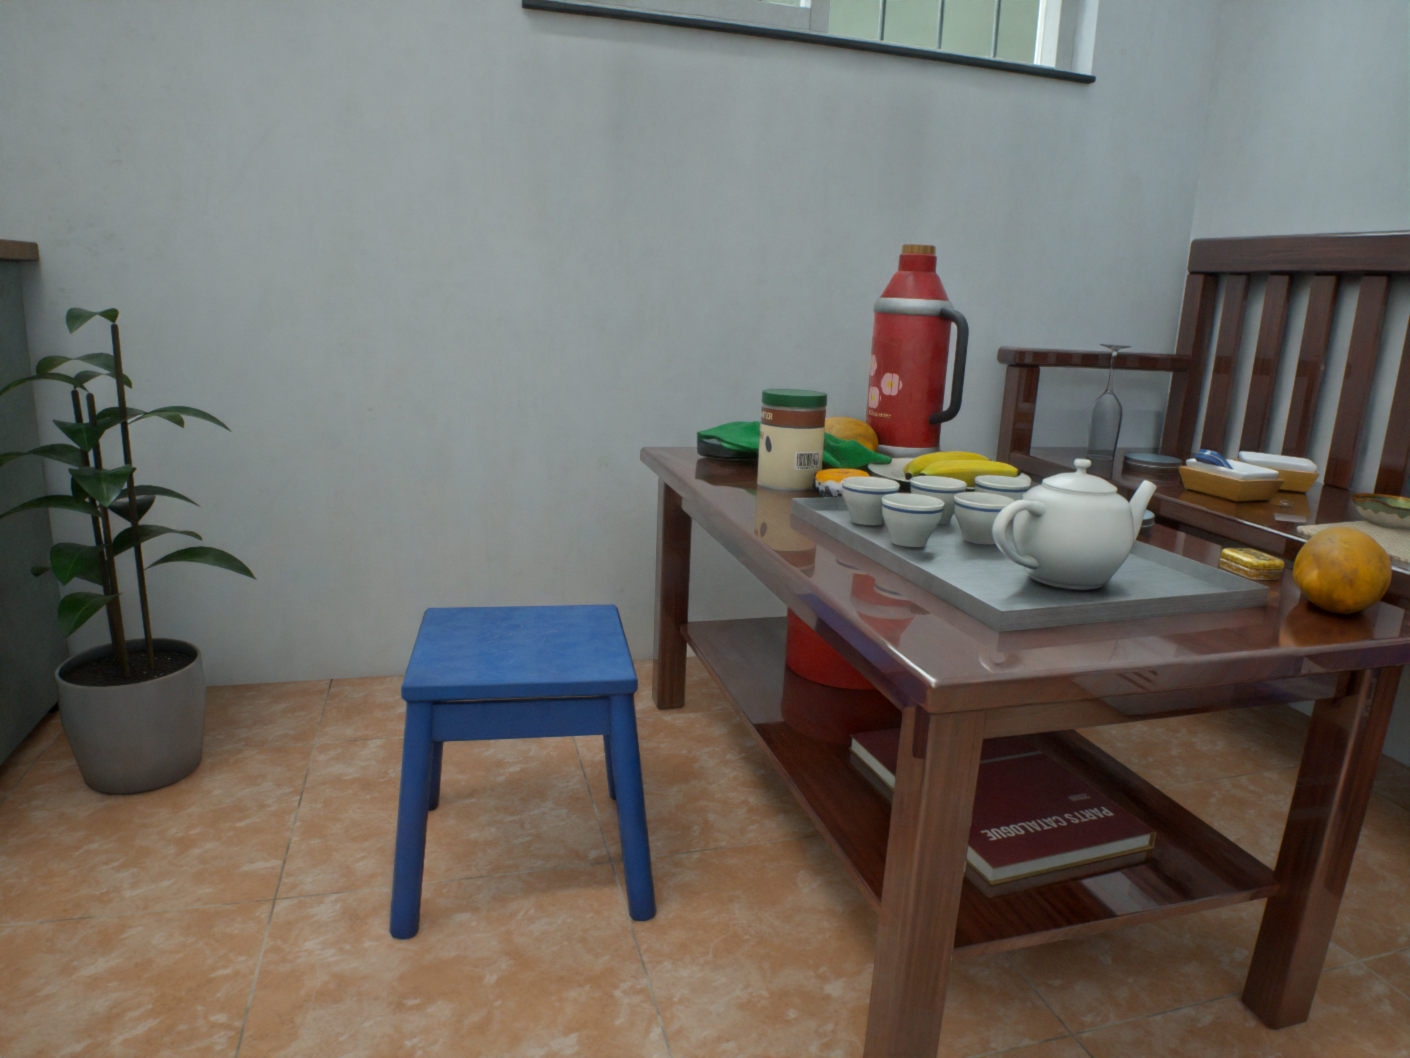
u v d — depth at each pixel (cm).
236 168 142.1
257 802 125.8
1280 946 90.6
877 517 105.9
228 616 159.0
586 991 94.6
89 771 123.8
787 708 127.0
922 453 148.6
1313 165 163.7
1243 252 173.5
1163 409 202.4
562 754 143.9
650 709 161.1
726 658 143.6
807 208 169.0
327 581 162.2
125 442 120.6
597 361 165.6
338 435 156.6
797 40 160.1
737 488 125.4
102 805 122.4
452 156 150.4
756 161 164.3
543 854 117.9
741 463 144.4
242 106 140.1
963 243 179.3
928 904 73.3
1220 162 184.4
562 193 156.7
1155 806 104.9
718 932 104.7
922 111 170.3
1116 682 68.3
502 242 156.1
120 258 140.7
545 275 159.4
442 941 100.9
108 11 131.9
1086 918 84.7
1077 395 195.2
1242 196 179.5
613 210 159.7
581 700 101.1
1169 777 144.2
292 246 147.2
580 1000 93.4
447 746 144.5
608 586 177.0
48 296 139.2
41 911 100.7
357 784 132.0
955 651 69.6
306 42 140.3
